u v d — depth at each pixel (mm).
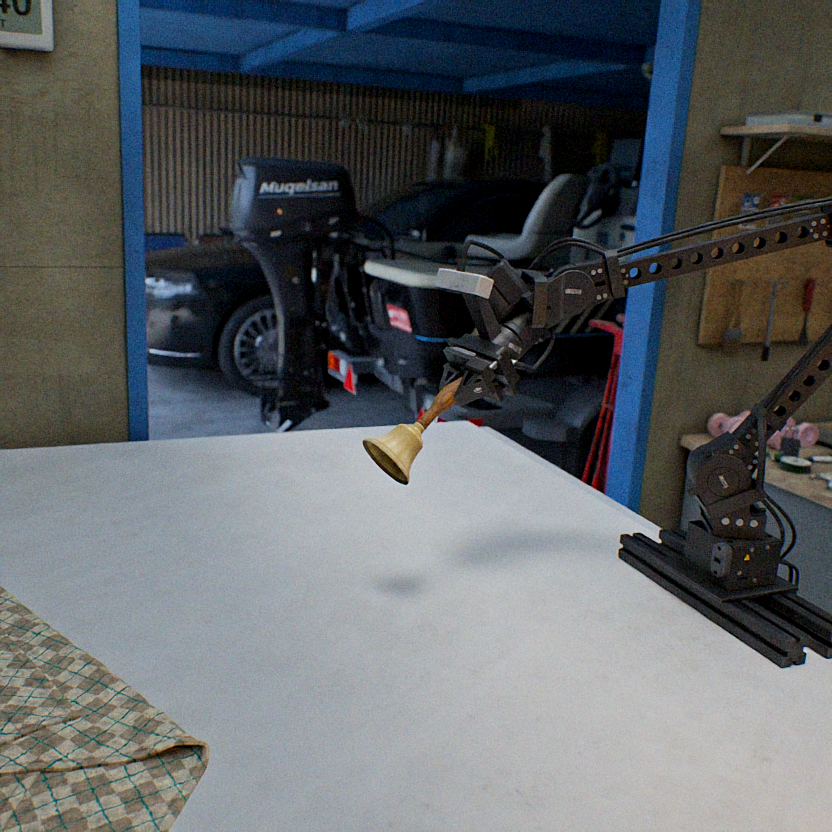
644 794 868
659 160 2407
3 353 1846
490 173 8648
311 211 3772
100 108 1803
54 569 1290
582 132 8929
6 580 1249
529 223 4216
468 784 871
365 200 8211
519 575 1342
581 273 1159
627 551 1409
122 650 1082
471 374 1170
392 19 4637
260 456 1848
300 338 4038
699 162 2419
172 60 7174
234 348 5599
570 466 3922
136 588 1244
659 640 1167
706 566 1252
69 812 803
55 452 1812
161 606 1196
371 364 4869
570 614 1227
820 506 2200
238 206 3750
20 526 1436
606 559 1415
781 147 2517
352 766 889
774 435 2505
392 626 1171
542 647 1136
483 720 975
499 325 1204
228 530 1459
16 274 1818
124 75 1800
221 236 7793
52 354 1884
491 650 1123
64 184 1812
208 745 889
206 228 7725
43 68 1746
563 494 1705
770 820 840
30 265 1824
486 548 1436
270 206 3725
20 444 1904
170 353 5605
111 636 1114
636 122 9168
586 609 1244
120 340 1932
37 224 1811
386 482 1726
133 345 1940
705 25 2318
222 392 5923
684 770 907
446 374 1209
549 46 5586
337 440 1986
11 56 1719
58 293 1859
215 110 7384
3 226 1787
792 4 2410
